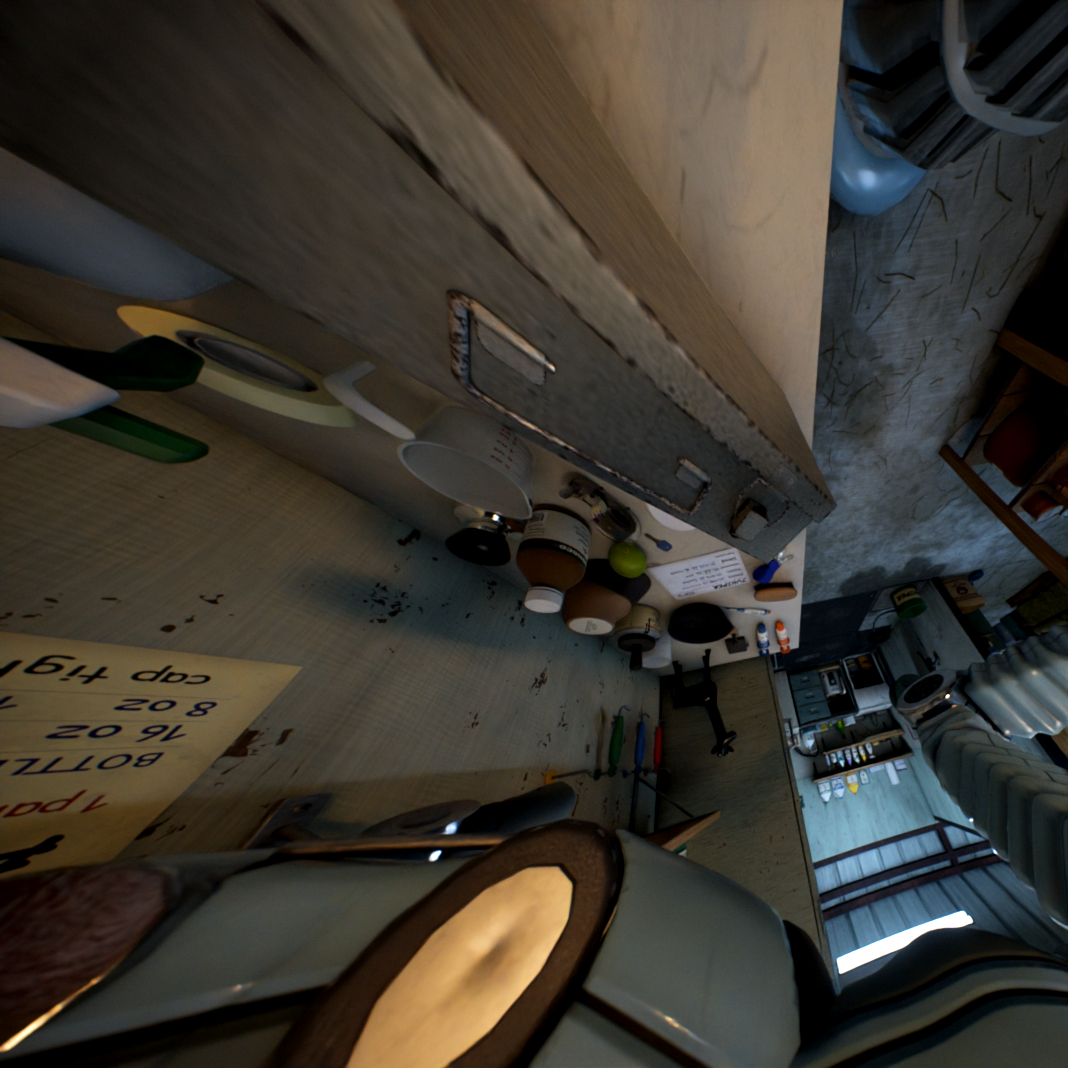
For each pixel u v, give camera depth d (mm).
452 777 399
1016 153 868
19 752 246
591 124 216
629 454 186
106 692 263
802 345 337
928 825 3670
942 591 2581
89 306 287
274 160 117
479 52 130
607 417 169
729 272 287
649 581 593
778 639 973
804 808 3715
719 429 180
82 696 259
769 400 264
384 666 363
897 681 2998
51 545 266
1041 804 144
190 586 293
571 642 638
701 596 692
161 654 278
